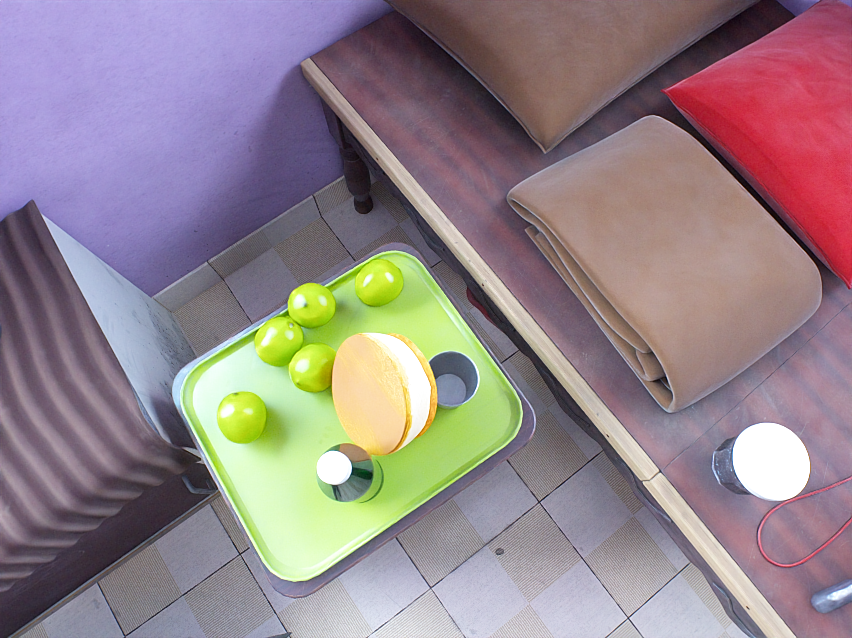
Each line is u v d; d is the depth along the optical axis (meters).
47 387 0.747
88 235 1.019
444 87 0.957
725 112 0.820
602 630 1.141
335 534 0.724
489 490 1.238
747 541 0.714
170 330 1.251
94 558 1.039
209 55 0.877
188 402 0.781
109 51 0.766
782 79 0.793
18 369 0.756
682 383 0.704
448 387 0.782
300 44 0.975
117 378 0.749
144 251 1.154
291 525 0.729
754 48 0.851
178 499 1.074
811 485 0.735
